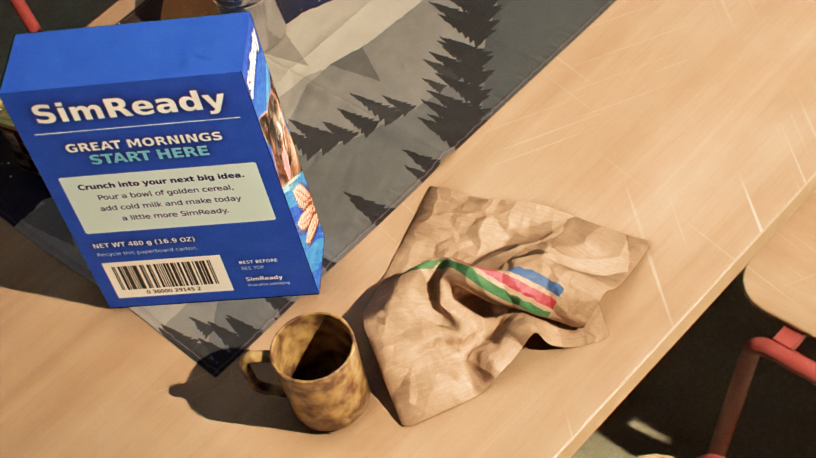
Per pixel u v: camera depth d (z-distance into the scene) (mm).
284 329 1448
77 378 1564
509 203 1601
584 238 1554
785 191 1560
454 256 1575
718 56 1686
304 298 1578
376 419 1476
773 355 1770
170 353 1564
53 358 1584
